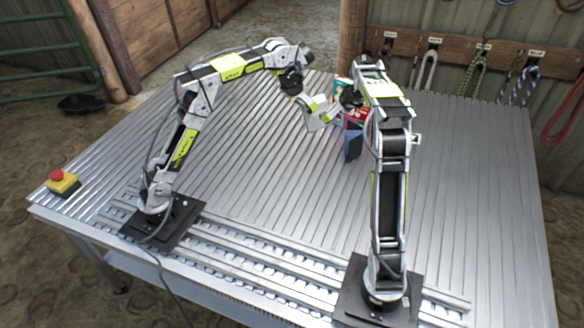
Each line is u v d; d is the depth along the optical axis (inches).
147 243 37.27
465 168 45.71
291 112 56.12
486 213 40.91
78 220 41.93
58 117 105.91
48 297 64.22
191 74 32.02
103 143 52.00
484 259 36.12
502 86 67.78
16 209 79.89
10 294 64.92
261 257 35.83
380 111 25.07
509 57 61.83
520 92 67.12
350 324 30.49
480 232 38.51
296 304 33.35
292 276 35.45
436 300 32.70
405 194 27.36
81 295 64.27
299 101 39.73
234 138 51.82
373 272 28.47
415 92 59.10
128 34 110.48
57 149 94.93
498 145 48.81
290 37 141.37
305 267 34.85
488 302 33.26
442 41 64.37
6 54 90.15
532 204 41.36
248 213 41.54
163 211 36.90
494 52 62.22
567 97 59.67
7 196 82.93
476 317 31.93
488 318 32.20
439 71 70.55
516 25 60.01
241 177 45.89
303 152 49.07
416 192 43.03
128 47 111.66
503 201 41.54
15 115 107.44
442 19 63.87
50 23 107.42
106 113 106.61
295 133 52.19
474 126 51.95
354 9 61.47
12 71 128.16
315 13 158.91
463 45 63.43
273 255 35.96
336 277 33.96
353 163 47.36
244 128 53.77
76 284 65.90
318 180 45.66
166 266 36.90
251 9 165.17
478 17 61.35
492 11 59.93
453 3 61.29
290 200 42.75
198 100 32.10
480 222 39.47
